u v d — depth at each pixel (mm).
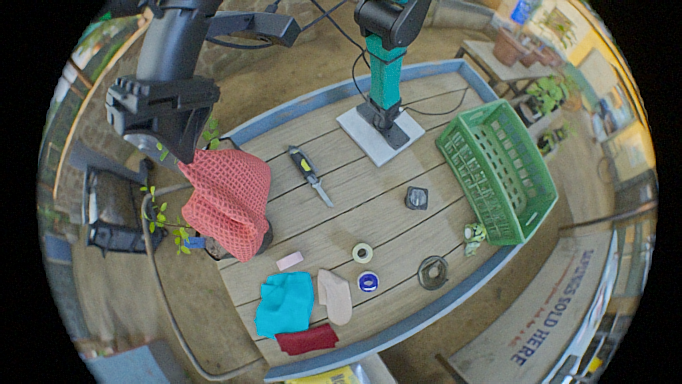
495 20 1629
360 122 583
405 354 1062
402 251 512
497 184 389
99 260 1056
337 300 477
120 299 981
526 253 1219
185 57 77
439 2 1466
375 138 570
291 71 1622
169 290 1117
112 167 800
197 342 1017
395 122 574
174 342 981
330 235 522
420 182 558
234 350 1036
